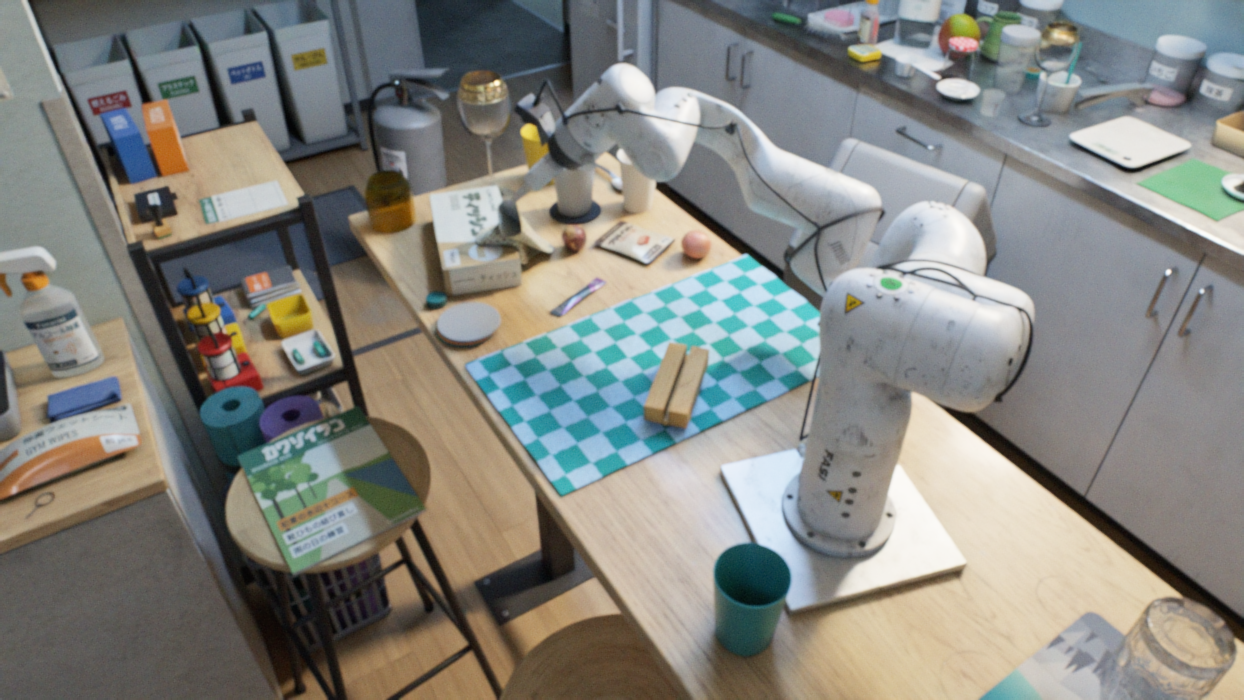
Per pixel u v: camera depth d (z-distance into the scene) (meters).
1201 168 1.820
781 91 2.557
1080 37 2.301
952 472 1.026
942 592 0.897
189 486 1.552
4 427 1.262
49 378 1.388
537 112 1.170
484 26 4.932
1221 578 1.845
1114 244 1.805
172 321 1.573
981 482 1.014
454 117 3.992
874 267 1.056
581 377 1.156
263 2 3.560
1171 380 1.796
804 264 1.134
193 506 1.482
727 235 3.195
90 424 1.243
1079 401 2.017
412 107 2.597
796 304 1.277
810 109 2.476
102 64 3.327
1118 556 0.929
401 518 1.310
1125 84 2.048
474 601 1.987
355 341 2.724
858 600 0.890
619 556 0.935
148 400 1.427
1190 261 1.676
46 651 1.276
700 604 0.888
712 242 1.417
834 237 1.104
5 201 1.322
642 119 1.077
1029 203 1.953
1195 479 1.823
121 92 3.127
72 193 1.369
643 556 0.935
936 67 2.251
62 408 1.315
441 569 1.488
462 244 1.324
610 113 1.083
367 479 1.371
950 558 0.917
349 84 3.539
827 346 0.790
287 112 3.762
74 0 3.197
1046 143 1.914
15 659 1.253
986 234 1.885
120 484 1.212
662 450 1.057
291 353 1.896
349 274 3.011
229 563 1.750
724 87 2.789
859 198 1.089
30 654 1.263
